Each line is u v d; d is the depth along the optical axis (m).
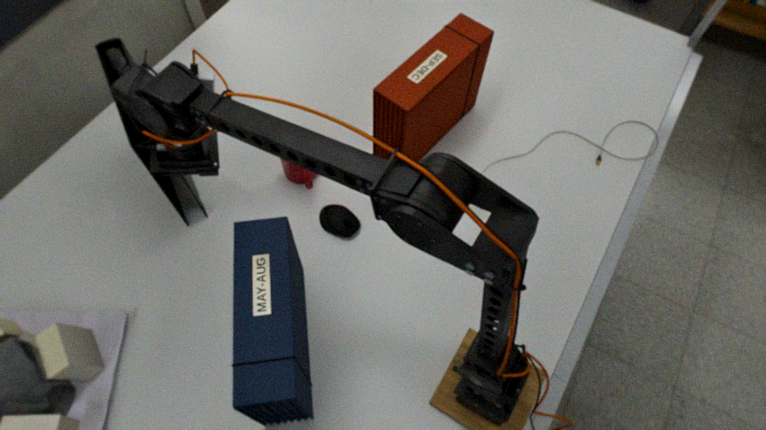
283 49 1.349
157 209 1.105
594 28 1.401
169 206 1.109
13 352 0.851
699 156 2.130
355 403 0.913
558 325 0.987
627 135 1.219
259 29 1.385
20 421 0.800
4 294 1.006
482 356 0.741
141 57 1.624
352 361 0.949
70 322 0.967
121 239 1.068
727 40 2.475
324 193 1.130
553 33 1.390
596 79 1.308
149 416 0.898
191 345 0.961
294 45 1.356
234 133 0.607
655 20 2.540
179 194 1.124
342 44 1.360
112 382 0.906
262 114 0.589
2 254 1.049
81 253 1.052
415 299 1.010
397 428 0.893
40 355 0.862
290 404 0.719
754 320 1.783
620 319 1.779
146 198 1.118
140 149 0.896
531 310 1.002
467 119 1.238
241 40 1.364
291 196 1.125
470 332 0.963
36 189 1.127
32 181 1.137
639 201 1.132
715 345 1.738
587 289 1.025
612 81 1.305
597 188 1.144
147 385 0.924
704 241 1.934
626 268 1.875
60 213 1.098
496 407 0.835
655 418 1.620
